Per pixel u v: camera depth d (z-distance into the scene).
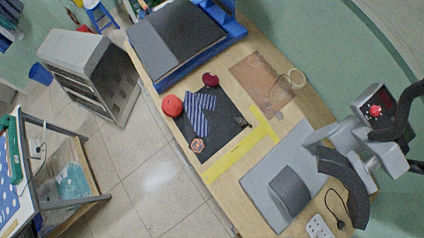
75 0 1.283
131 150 1.394
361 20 0.372
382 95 0.286
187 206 1.280
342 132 0.408
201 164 0.621
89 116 1.473
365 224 0.225
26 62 1.288
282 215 0.531
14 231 0.453
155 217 1.244
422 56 0.256
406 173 0.440
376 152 0.222
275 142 0.647
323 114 0.689
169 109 0.594
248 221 0.566
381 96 0.288
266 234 0.552
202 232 1.224
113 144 1.403
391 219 0.447
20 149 0.581
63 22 1.388
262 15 0.751
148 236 1.194
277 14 0.667
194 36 0.660
